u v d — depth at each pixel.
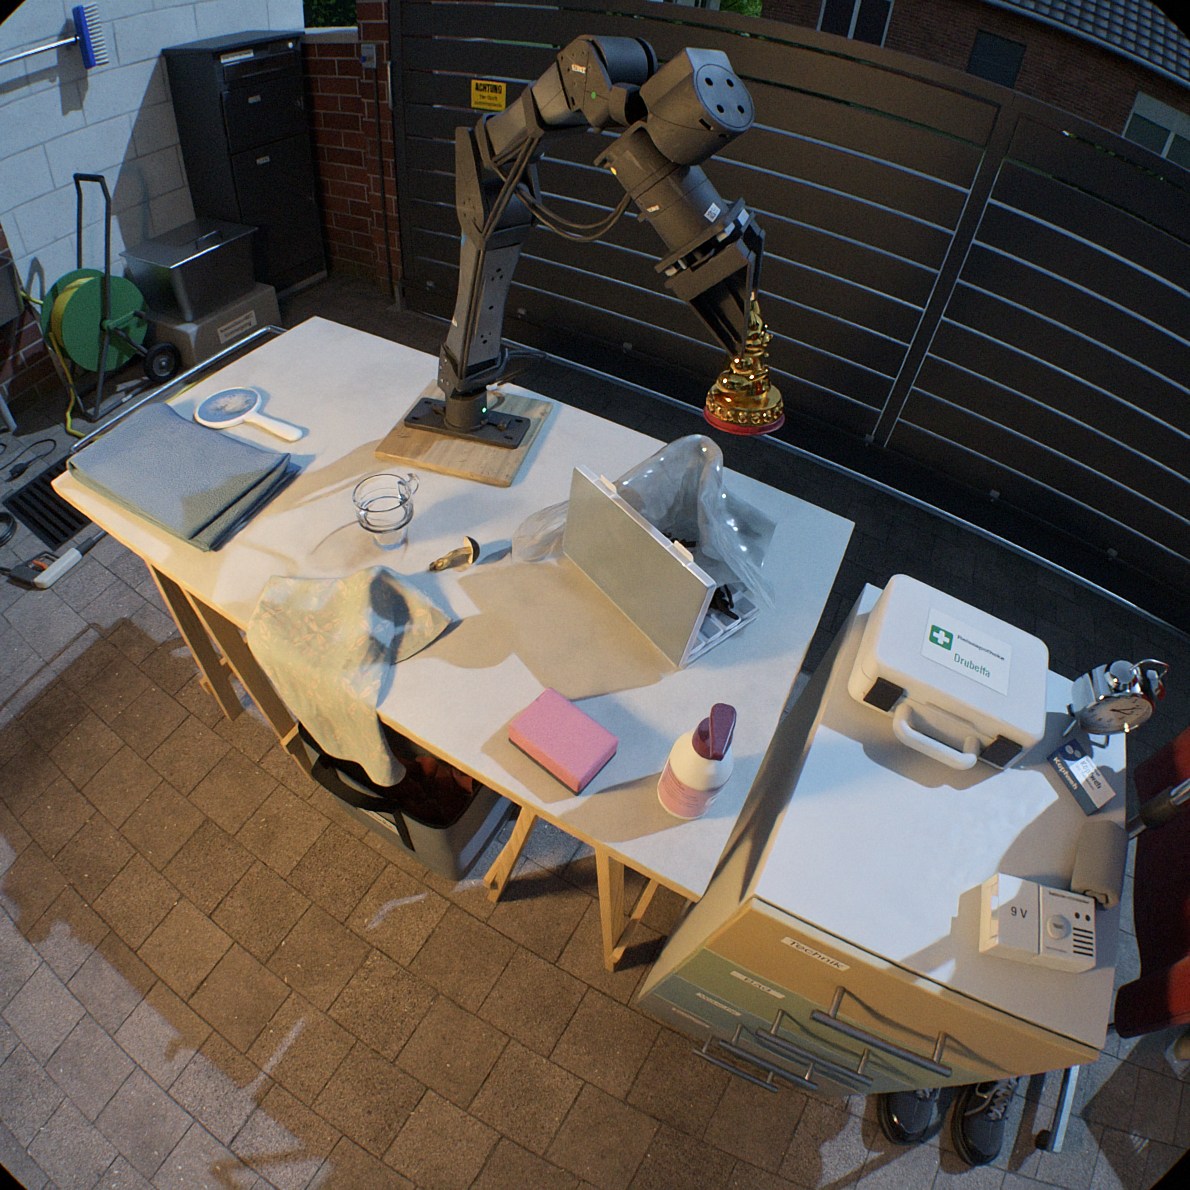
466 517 0.896
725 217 0.476
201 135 2.214
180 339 2.362
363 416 1.032
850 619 0.855
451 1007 1.142
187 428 0.954
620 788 0.658
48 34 1.530
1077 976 0.521
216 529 0.820
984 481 2.079
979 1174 0.943
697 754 0.571
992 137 1.398
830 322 2.016
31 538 1.804
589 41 0.443
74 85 1.746
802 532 0.937
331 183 2.781
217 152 2.242
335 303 2.913
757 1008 0.786
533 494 0.938
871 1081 0.679
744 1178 0.964
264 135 2.317
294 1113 0.972
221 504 0.843
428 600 0.779
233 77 2.043
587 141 1.985
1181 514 1.737
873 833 0.622
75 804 1.291
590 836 0.623
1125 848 0.561
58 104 1.735
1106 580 2.011
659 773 0.673
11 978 1.010
